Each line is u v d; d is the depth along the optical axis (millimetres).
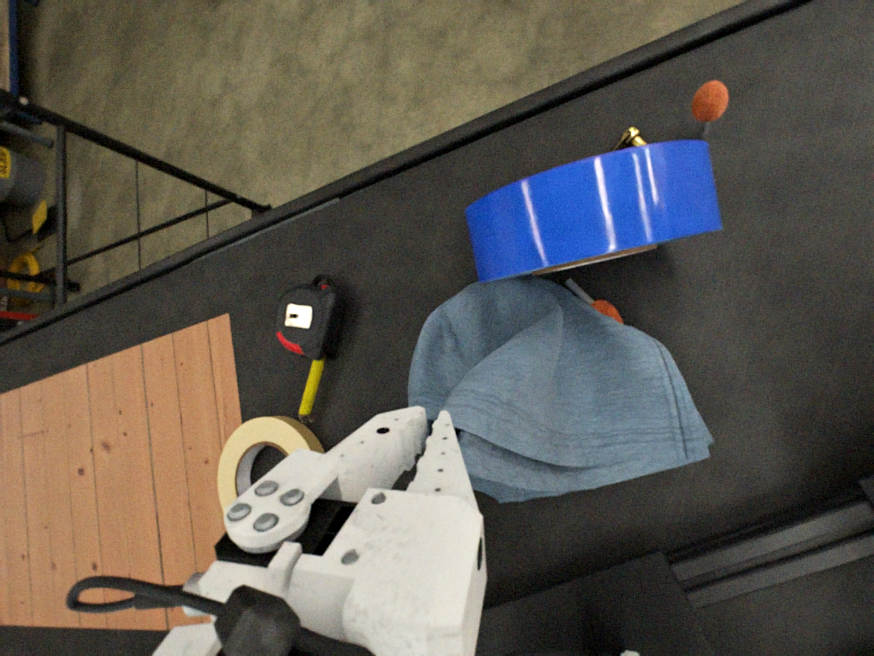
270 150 1738
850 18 312
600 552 354
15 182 2263
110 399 606
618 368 342
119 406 597
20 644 657
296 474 138
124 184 2092
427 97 1478
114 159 2137
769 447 315
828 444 302
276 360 497
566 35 1308
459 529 120
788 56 325
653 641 303
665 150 229
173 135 1975
